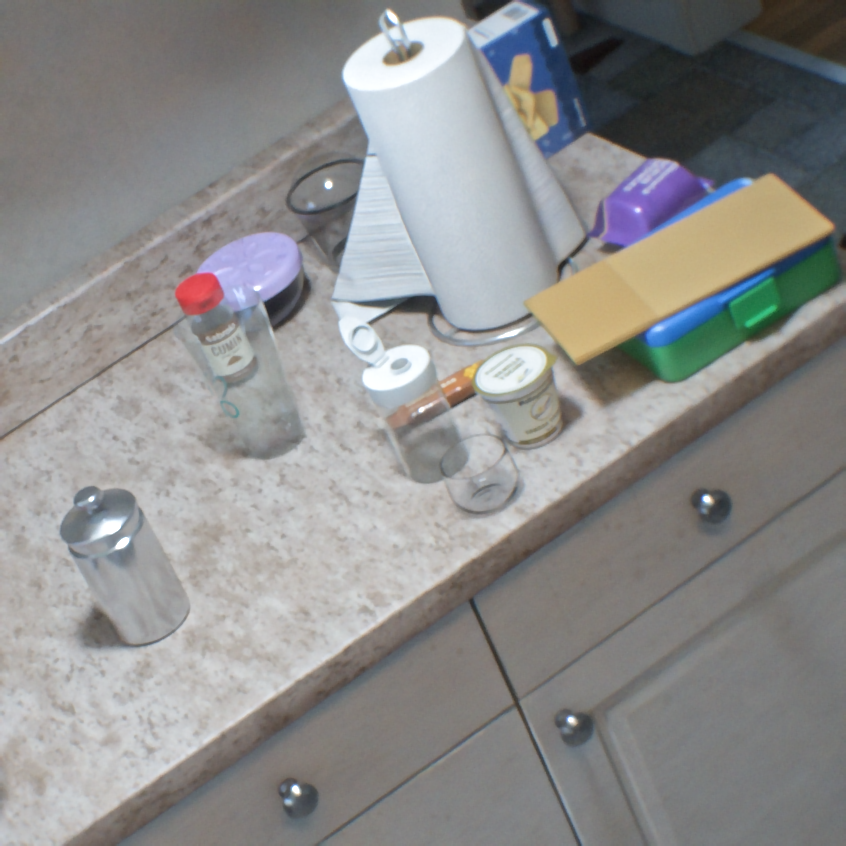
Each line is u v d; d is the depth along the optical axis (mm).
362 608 2159
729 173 4229
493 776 2292
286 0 2643
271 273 2537
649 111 4501
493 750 2280
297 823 2211
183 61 2617
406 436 2337
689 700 2365
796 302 2239
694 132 4381
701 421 2209
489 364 2241
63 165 2601
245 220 2664
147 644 2244
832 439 2322
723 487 2284
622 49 4725
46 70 2554
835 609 2406
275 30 2650
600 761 2343
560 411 2242
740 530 2313
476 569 2160
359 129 2683
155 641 2243
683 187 2396
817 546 2365
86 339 2633
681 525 2279
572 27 4849
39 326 2604
